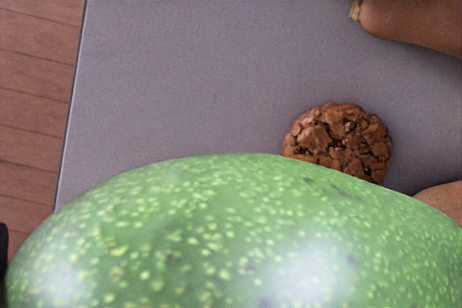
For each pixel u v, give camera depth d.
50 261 0.074
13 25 1.150
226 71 0.424
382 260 0.081
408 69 0.421
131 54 0.421
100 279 0.070
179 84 0.427
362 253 0.080
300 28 0.413
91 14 0.413
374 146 0.418
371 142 0.417
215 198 0.078
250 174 0.085
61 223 0.079
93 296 0.069
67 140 0.442
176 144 0.441
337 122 0.414
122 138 0.440
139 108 0.433
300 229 0.077
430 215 0.103
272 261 0.073
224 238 0.073
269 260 0.073
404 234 0.089
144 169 0.088
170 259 0.071
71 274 0.071
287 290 0.071
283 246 0.075
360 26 0.412
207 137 0.439
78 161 0.447
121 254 0.071
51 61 1.171
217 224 0.075
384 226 0.087
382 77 0.423
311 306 0.071
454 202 0.411
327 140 0.415
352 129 0.418
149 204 0.077
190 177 0.082
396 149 0.440
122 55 0.421
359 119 0.416
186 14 0.412
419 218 0.098
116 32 0.416
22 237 1.292
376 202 0.092
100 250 0.072
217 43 0.418
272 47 0.418
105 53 0.421
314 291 0.072
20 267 0.077
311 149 0.420
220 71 0.424
